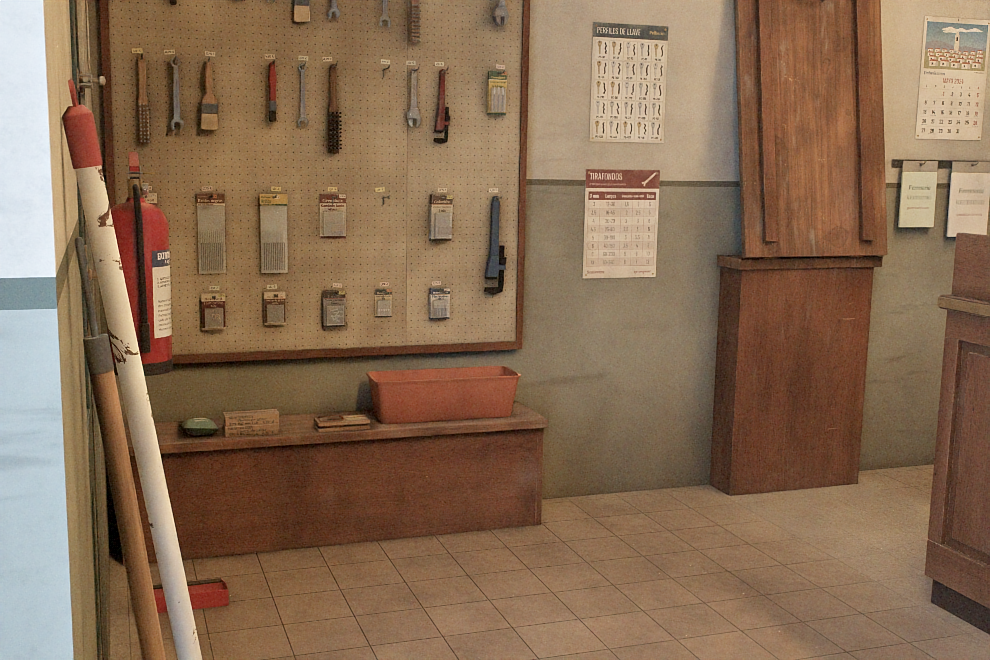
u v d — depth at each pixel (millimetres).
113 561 3500
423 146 3806
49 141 746
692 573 3486
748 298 4175
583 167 4043
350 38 3668
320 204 3720
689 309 4280
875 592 3359
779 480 4352
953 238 4633
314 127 3676
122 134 3487
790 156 4152
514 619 3118
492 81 3827
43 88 736
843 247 4230
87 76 2252
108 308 983
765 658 2902
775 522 3988
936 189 4566
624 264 4155
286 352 3758
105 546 2739
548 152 3990
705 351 4333
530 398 4122
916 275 4602
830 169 4210
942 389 3164
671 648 2952
